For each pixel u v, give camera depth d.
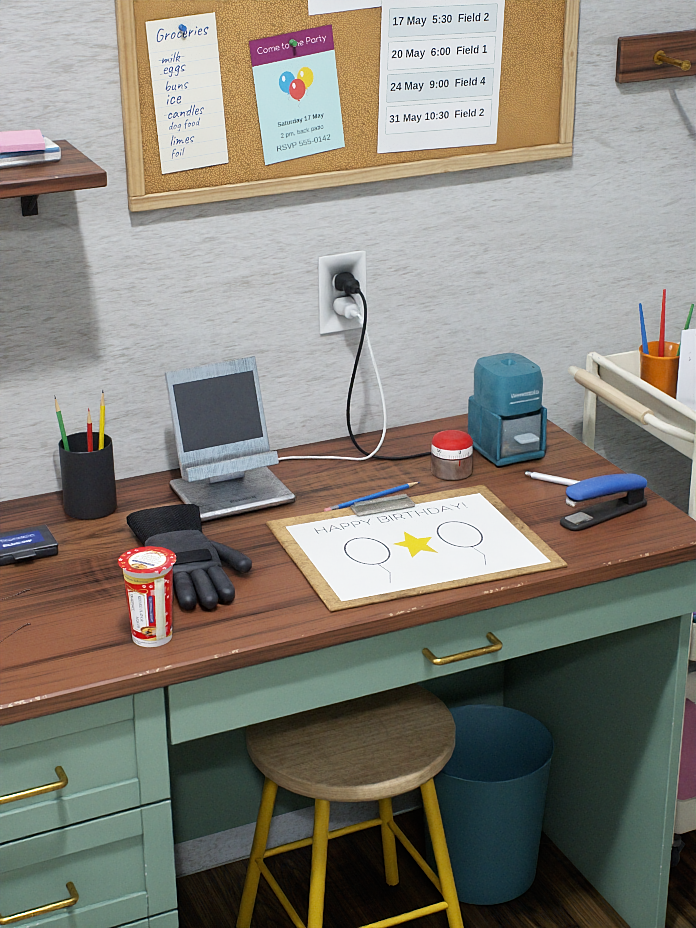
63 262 2.348
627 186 2.699
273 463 2.440
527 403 2.505
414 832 2.934
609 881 2.740
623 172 2.686
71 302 2.375
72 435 2.399
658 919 2.622
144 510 2.334
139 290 2.412
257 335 2.520
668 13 2.609
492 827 2.673
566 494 2.338
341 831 2.672
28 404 2.407
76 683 1.984
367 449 2.600
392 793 2.332
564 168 2.636
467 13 2.449
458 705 2.942
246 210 2.435
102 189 2.331
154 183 2.347
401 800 2.975
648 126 2.673
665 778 2.517
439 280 2.618
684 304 2.840
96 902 2.131
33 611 2.143
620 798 2.656
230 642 2.068
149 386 2.476
